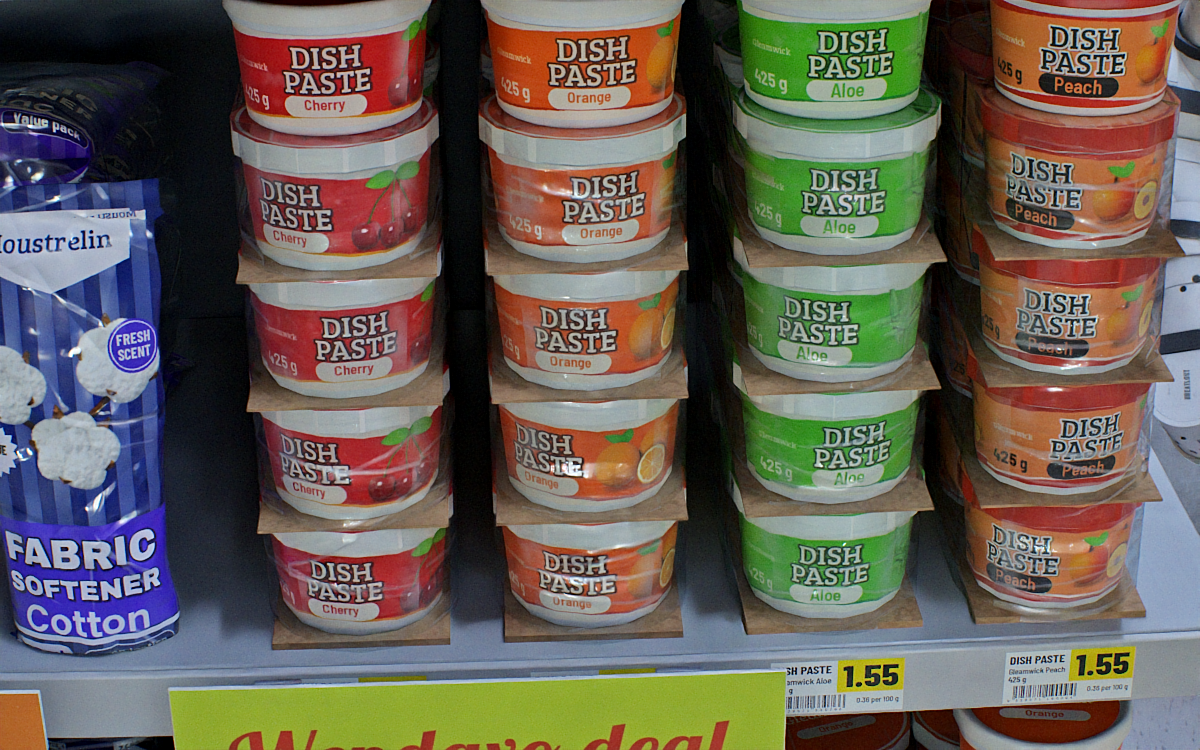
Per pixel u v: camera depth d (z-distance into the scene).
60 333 1.157
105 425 1.172
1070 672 1.226
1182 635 1.223
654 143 1.126
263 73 1.115
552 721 1.170
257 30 1.104
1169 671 1.230
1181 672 1.230
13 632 1.240
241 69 1.135
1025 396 1.186
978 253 1.187
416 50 1.129
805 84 1.124
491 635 1.236
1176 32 2.072
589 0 1.090
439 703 1.163
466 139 1.566
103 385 1.165
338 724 1.166
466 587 1.281
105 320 1.157
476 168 1.575
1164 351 2.037
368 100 1.117
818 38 1.110
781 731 1.178
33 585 1.206
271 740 1.168
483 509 1.360
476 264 1.604
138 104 1.371
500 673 1.212
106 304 1.155
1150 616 1.239
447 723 1.168
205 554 1.316
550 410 1.173
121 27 1.524
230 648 1.227
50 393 1.164
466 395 1.494
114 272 1.151
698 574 1.290
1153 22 1.116
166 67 1.536
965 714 1.307
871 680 1.223
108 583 1.199
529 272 1.141
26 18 1.518
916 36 1.129
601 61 1.107
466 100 1.555
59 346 1.158
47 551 1.195
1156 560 1.292
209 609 1.262
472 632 1.239
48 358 1.160
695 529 1.335
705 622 1.244
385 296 1.146
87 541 1.190
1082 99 1.129
